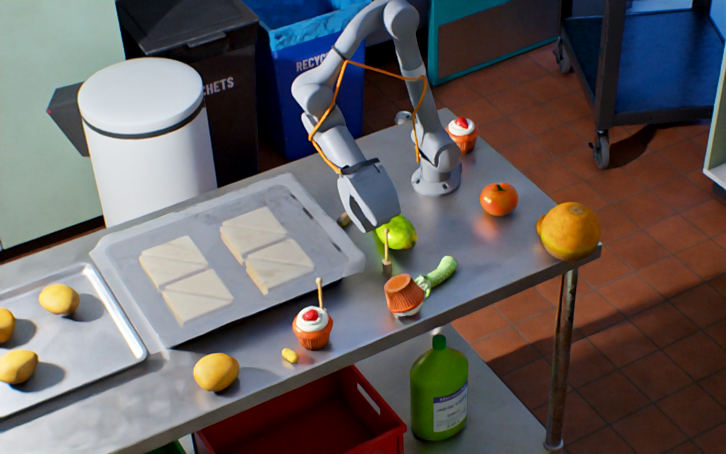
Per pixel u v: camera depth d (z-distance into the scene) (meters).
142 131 3.325
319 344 2.316
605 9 3.879
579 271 3.821
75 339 2.370
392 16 2.361
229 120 4.024
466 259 2.514
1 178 3.695
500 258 2.513
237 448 2.991
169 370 2.303
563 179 4.182
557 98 4.561
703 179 4.154
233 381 2.275
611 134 4.373
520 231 2.577
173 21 3.822
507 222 2.601
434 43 4.521
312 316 2.293
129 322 2.375
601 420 3.352
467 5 4.506
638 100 4.186
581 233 2.426
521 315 3.679
